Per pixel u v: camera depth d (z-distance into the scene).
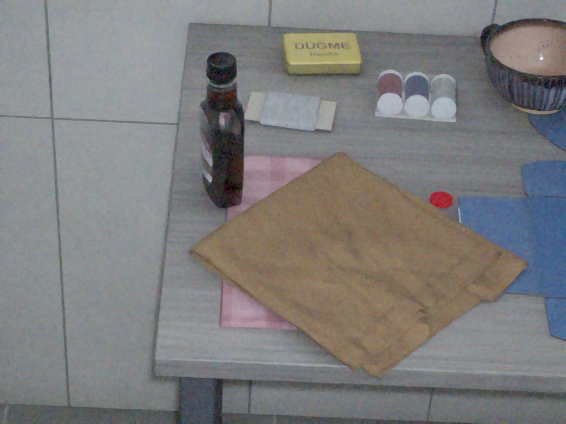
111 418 2.566
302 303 1.644
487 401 2.562
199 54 2.019
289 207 1.770
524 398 2.557
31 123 2.196
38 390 2.553
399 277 1.696
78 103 2.173
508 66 1.996
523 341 1.636
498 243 1.753
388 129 1.914
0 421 2.547
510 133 1.921
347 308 1.645
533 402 2.563
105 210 2.300
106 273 2.383
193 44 2.036
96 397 2.563
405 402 2.565
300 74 1.990
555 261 1.734
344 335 1.609
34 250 2.353
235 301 1.658
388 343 1.612
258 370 1.599
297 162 1.849
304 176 1.803
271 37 2.058
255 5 2.066
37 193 2.280
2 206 2.297
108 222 2.316
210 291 1.671
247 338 1.618
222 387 2.456
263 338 1.619
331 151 1.873
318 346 1.615
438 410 2.577
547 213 1.799
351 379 1.607
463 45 2.068
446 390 2.546
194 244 1.729
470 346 1.626
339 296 1.659
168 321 1.632
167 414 2.579
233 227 1.727
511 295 1.691
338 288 1.668
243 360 1.593
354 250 1.724
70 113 2.184
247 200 1.791
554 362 1.615
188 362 1.592
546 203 1.813
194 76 1.980
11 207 2.298
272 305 1.632
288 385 2.541
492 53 1.921
